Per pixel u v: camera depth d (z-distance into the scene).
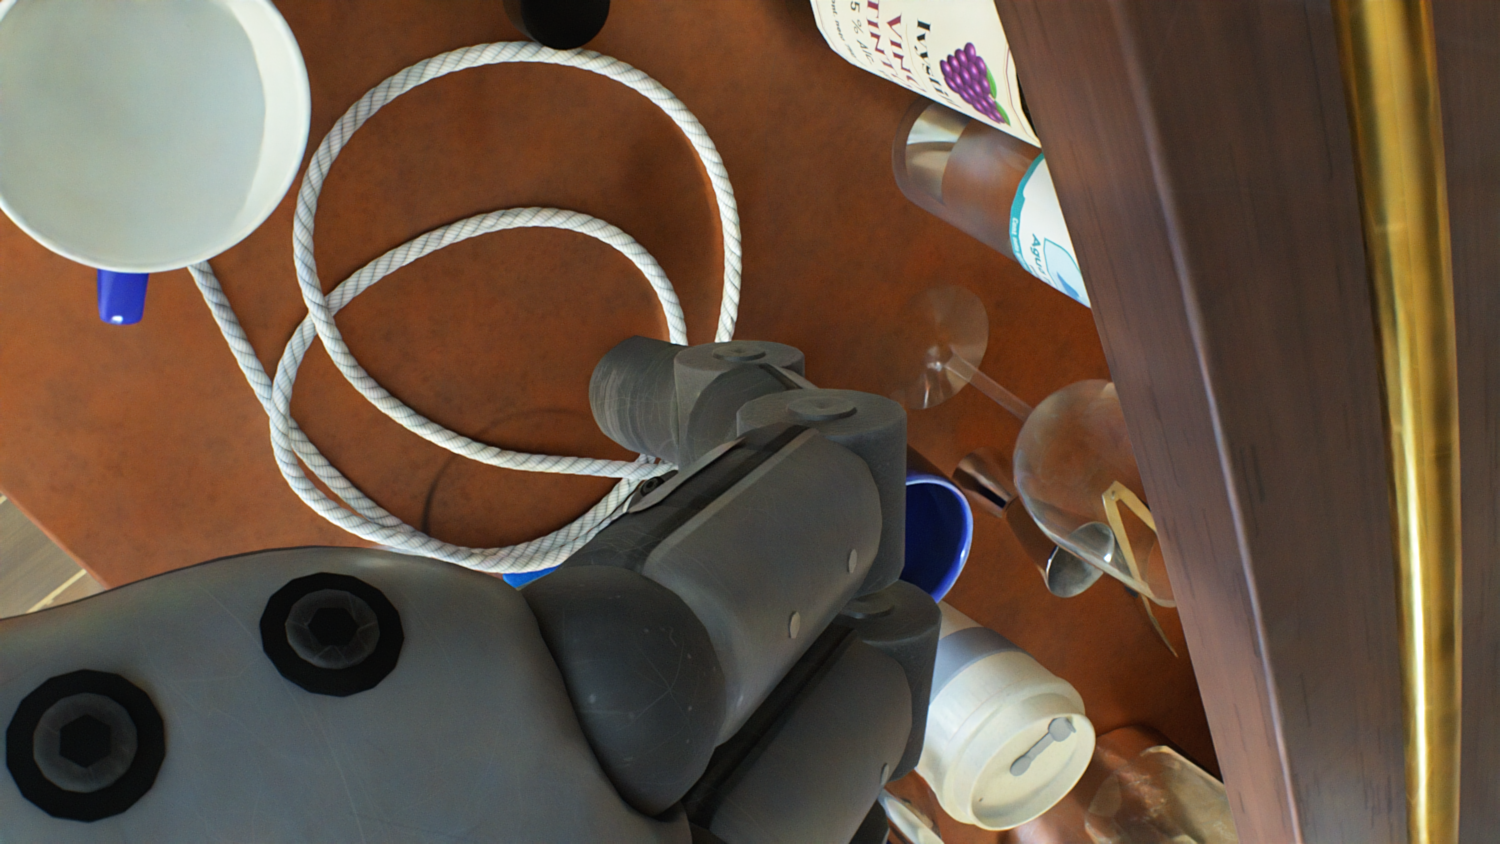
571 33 0.461
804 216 0.571
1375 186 0.108
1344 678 0.198
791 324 0.595
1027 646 0.795
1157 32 0.118
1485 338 0.172
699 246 0.553
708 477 0.107
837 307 0.603
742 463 0.110
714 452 0.114
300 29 0.436
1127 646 0.849
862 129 0.564
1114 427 0.738
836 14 0.478
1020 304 0.658
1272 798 0.219
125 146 0.410
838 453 0.118
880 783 0.123
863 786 0.118
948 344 0.647
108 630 0.070
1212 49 0.122
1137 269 0.144
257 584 0.075
